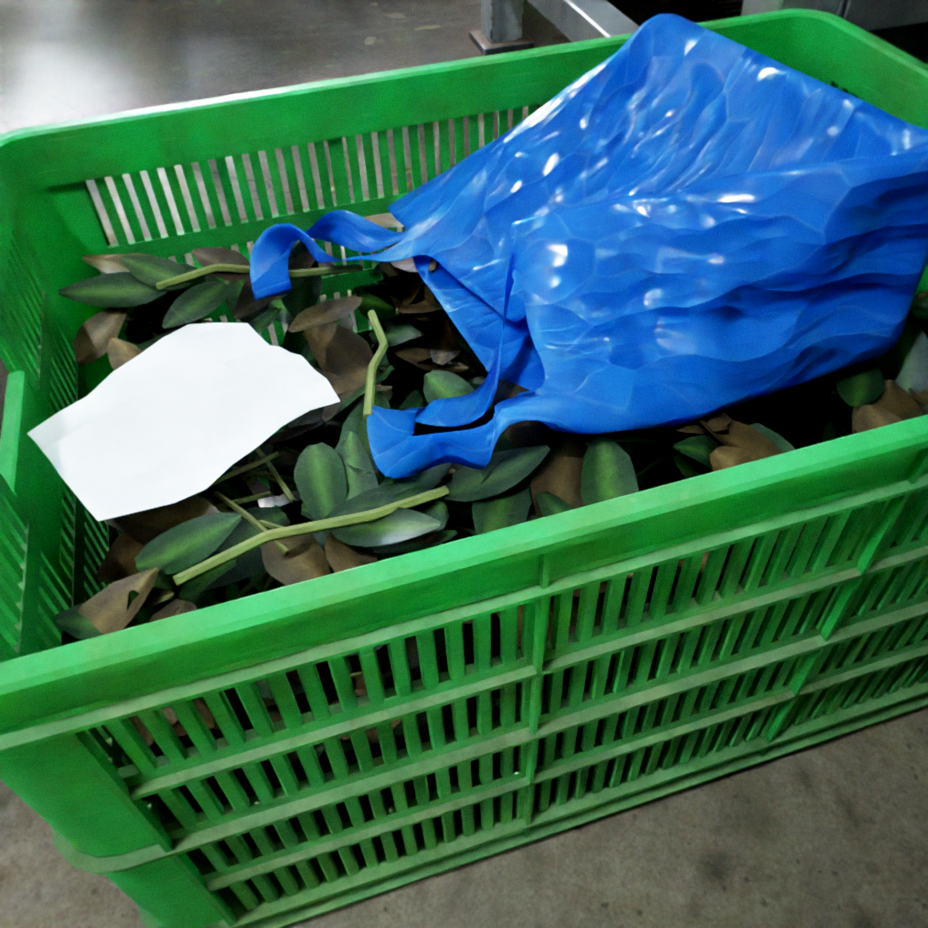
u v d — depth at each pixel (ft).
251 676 0.933
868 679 1.631
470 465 1.317
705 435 1.469
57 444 1.370
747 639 1.322
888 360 1.595
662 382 1.372
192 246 1.973
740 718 1.584
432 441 1.291
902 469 1.086
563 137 1.651
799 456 0.998
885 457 1.016
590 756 1.459
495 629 1.541
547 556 0.954
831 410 1.622
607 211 1.359
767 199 1.274
